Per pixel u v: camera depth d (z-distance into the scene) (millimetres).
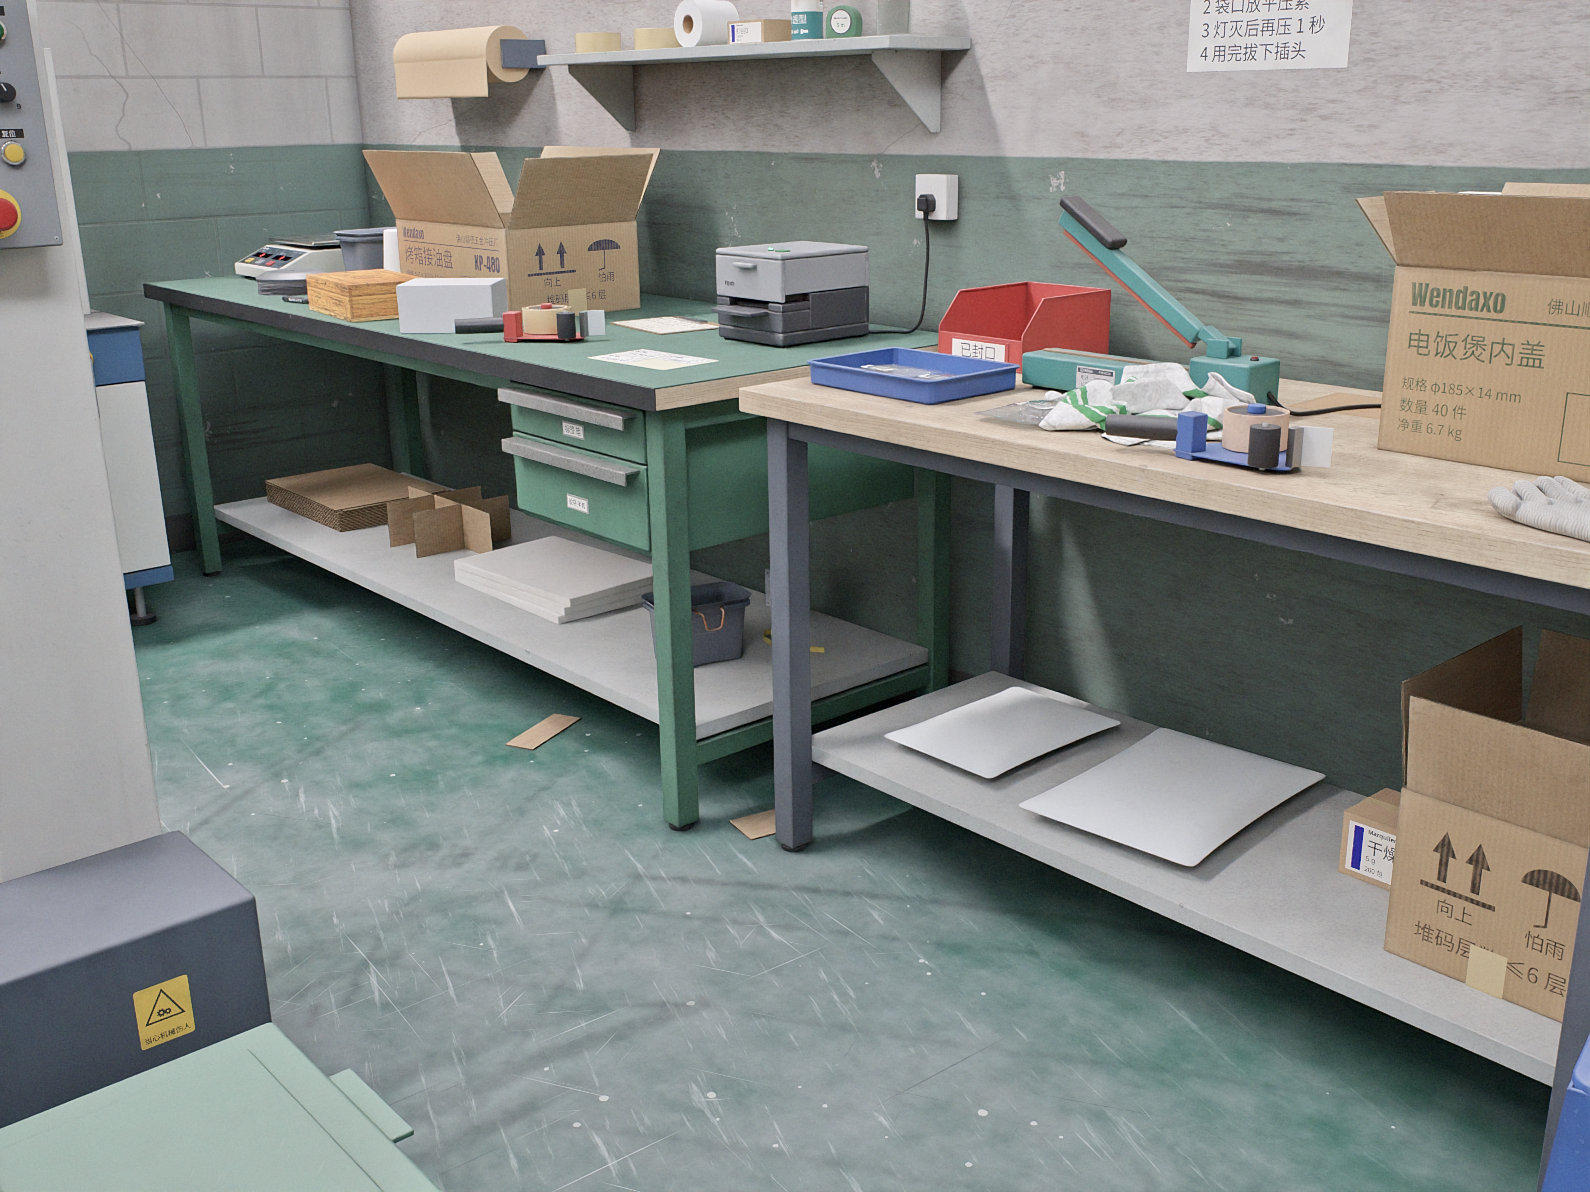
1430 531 1731
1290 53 2505
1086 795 2471
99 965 1963
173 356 4378
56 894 2095
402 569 3903
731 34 3281
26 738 2125
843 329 3099
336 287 3504
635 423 2737
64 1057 1959
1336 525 1817
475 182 3326
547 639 3375
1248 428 2009
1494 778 1918
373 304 3481
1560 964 1913
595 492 2881
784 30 3239
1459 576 1759
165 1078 1366
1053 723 2766
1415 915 2051
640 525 2792
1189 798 2438
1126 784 2490
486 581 3679
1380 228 2034
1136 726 2862
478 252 3460
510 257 3380
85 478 2102
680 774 2882
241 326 3981
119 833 2241
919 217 3143
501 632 3424
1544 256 1855
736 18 3384
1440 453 2018
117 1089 1351
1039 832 2454
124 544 4011
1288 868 2328
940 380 2416
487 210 3364
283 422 4952
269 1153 1256
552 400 2870
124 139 4455
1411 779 2011
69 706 2154
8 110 1877
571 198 3409
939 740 2721
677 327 3288
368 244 4141
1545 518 1674
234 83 4623
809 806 2825
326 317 3559
